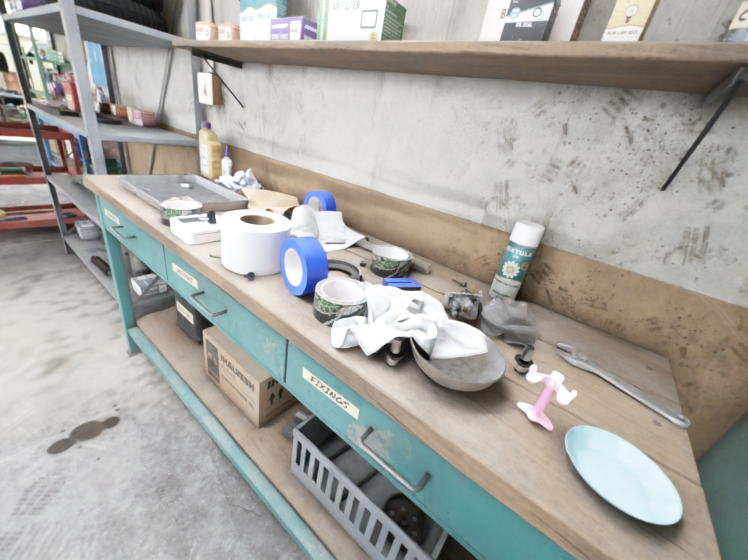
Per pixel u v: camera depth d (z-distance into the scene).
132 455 1.112
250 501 1.044
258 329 0.676
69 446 1.104
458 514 0.450
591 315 0.748
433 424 0.413
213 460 1.142
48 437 1.120
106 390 1.326
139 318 1.500
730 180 0.561
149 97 1.877
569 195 0.714
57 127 2.510
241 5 1.043
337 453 1.032
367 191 1.061
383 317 0.533
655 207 0.631
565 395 0.405
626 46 0.448
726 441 0.636
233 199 1.174
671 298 0.651
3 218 2.343
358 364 0.493
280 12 0.951
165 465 1.100
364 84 0.965
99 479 1.029
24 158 4.333
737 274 0.585
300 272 0.680
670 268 0.640
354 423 0.549
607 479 0.378
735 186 0.559
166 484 1.048
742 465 0.570
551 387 0.419
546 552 0.377
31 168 2.484
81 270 2.102
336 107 1.052
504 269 0.749
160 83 1.751
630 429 0.464
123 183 1.097
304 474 0.924
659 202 0.625
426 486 0.476
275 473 0.965
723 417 0.648
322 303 0.558
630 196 0.650
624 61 0.464
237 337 0.750
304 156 1.203
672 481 0.395
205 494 1.041
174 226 0.810
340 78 1.013
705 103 0.530
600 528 0.329
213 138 1.388
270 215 0.756
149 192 1.103
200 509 1.001
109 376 1.391
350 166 1.079
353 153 1.057
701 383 0.656
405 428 0.442
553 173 0.723
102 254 2.063
